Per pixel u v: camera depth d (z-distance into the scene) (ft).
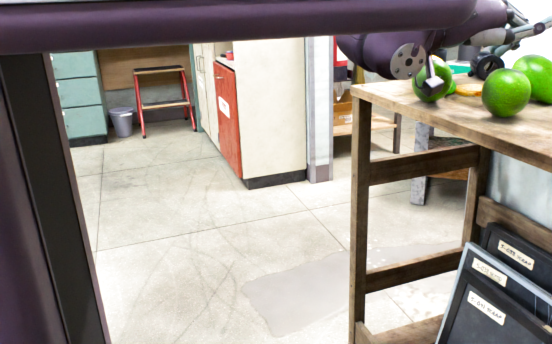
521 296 3.039
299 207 6.857
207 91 9.071
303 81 7.213
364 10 0.732
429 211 6.584
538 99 2.413
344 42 1.943
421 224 6.226
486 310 3.041
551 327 2.827
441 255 3.853
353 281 3.601
